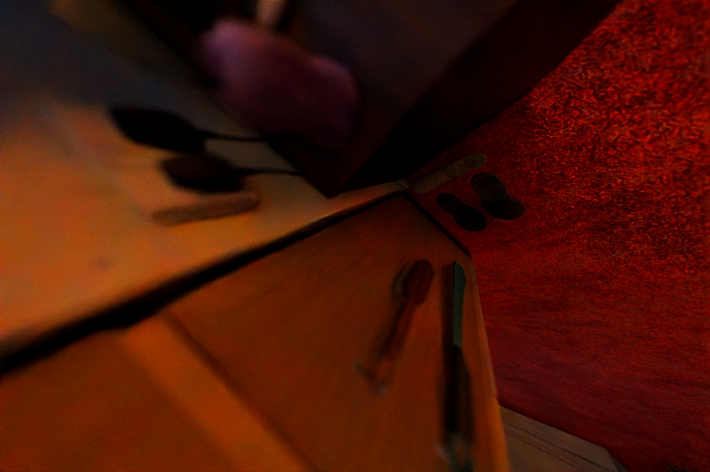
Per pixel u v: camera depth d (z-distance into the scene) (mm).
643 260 423
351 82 133
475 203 565
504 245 586
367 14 118
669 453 665
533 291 617
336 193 250
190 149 151
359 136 170
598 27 301
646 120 323
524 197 486
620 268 455
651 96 308
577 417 830
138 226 122
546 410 928
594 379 671
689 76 281
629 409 658
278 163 268
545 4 111
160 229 128
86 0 252
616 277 469
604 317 537
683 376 506
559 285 559
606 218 420
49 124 130
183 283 158
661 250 399
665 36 275
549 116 383
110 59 206
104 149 113
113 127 129
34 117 127
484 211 563
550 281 567
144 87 208
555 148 404
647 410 621
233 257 163
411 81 124
